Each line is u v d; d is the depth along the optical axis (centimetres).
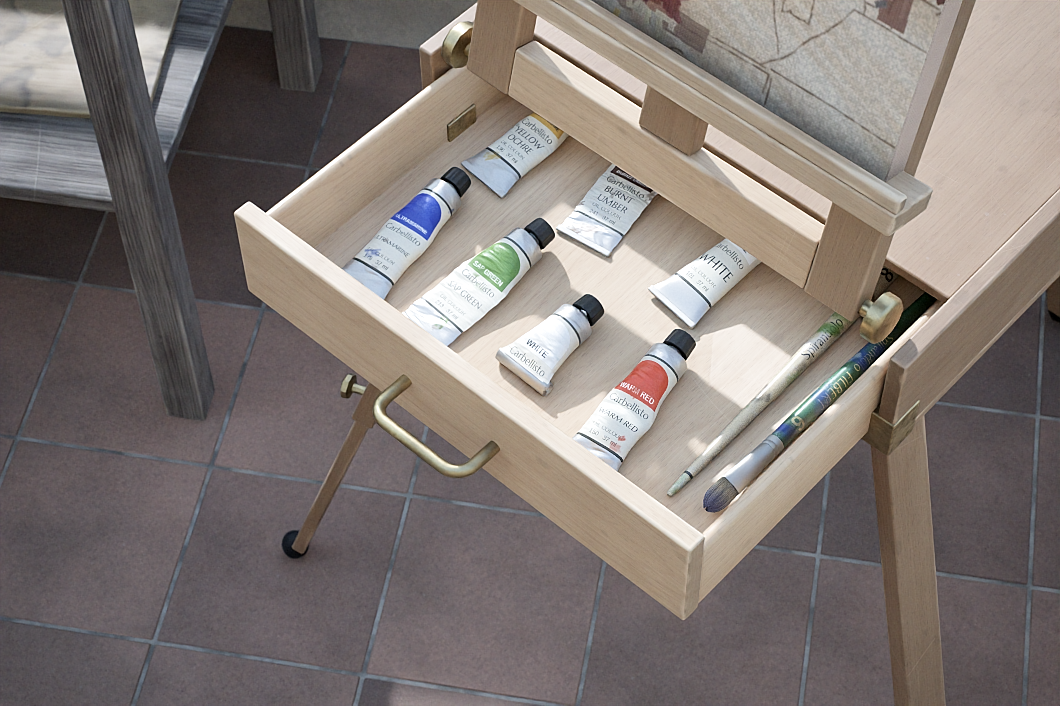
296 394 214.9
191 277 224.1
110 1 167.6
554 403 126.1
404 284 131.6
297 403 214.2
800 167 112.2
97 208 189.9
